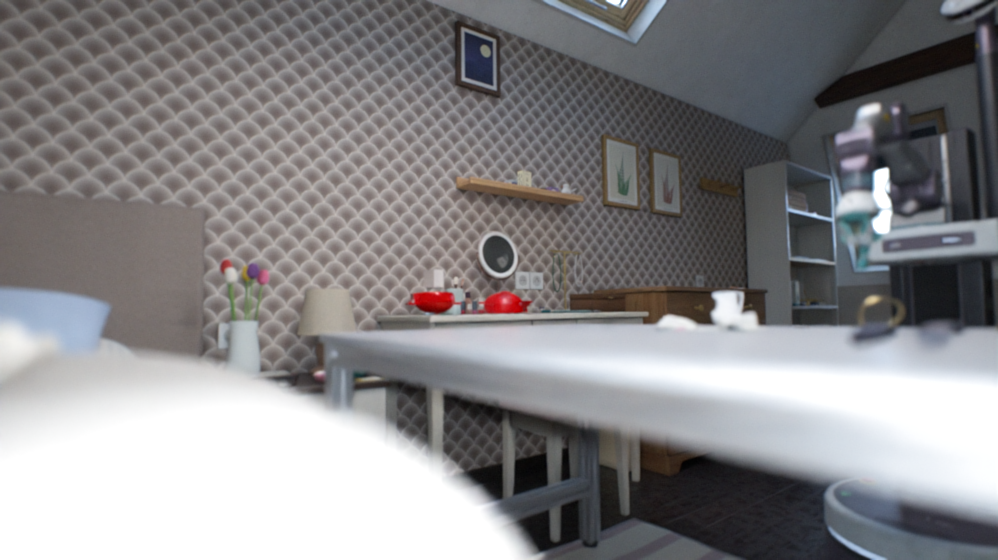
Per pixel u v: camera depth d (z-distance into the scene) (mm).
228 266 1488
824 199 3963
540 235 2531
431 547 239
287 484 213
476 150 2327
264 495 202
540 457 2447
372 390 1566
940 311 1326
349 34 1993
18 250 1337
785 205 3458
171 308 1542
